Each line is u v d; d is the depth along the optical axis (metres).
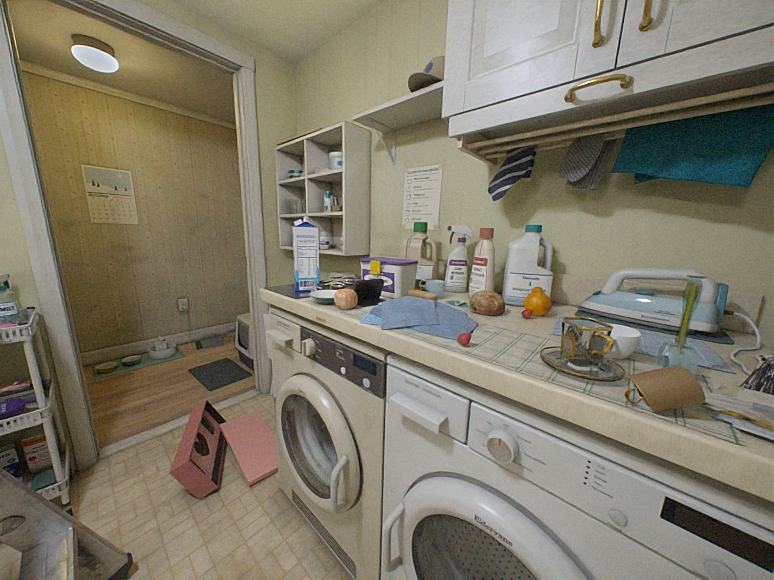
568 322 0.452
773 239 0.646
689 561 0.347
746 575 0.316
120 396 1.874
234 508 1.144
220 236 2.857
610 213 0.834
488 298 0.765
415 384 0.610
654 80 0.519
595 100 0.578
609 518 0.398
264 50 1.629
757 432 0.313
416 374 0.608
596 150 0.719
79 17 1.425
